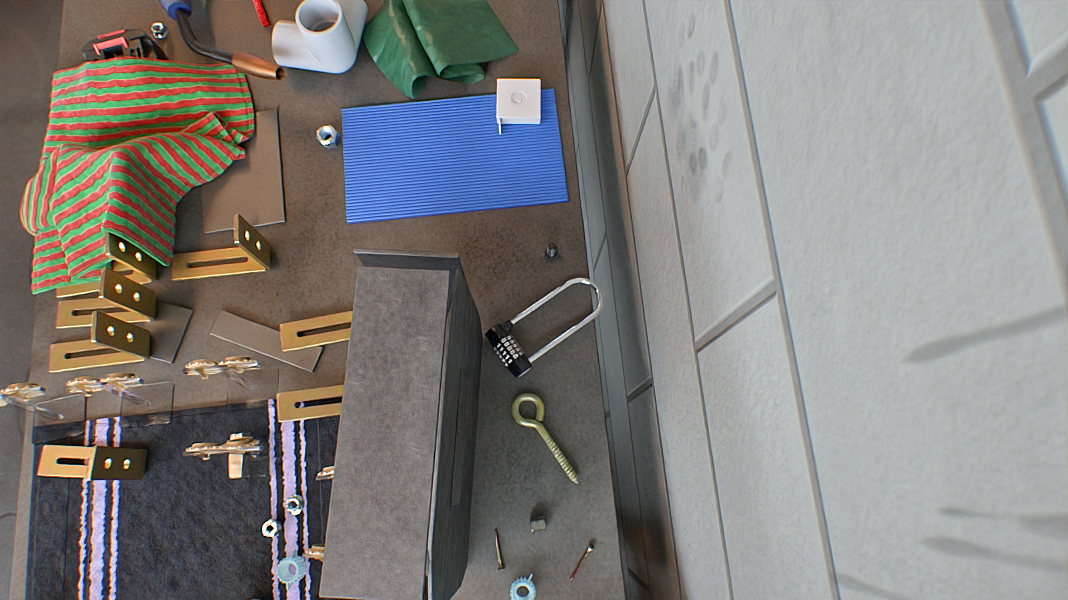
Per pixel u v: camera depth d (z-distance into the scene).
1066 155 0.188
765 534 0.451
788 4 0.352
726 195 0.473
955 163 0.233
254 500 0.698
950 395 0.246
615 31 0.831
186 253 0.761
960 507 0.246
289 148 0.798
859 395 0.312
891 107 0.268
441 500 0.441
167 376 0.733
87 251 0.745
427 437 0.423
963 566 0.247
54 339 0.742
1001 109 0.210
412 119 0.804
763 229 0.411
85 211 0.737
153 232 0.722
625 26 0.768
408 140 0.798
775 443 0.420
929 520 0.266
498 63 0.826
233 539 0.689
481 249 0.768
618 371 1.033
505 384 0.731
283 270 0.762
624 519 1.100
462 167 0.789
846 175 0.307
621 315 0.962
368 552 0.406
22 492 0.703
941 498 0.257
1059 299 0.194
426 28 0.786
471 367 0.615
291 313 0.750
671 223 0.633
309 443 0.712
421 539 0.408
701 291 0.553
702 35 0.496
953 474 0.248
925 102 0.247
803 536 0.389
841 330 0.324
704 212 0.527
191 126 0.776
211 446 0.626
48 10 1.823
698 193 0.539
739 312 0.466
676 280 0.632
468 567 0.686
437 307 0.443
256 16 0.841
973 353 0.232
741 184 0.442
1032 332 0.205
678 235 0.611
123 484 0.702
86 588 0.677
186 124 0.790
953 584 0.254
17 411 1.565
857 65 0.290
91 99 0.764
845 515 0.335
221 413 0.719
